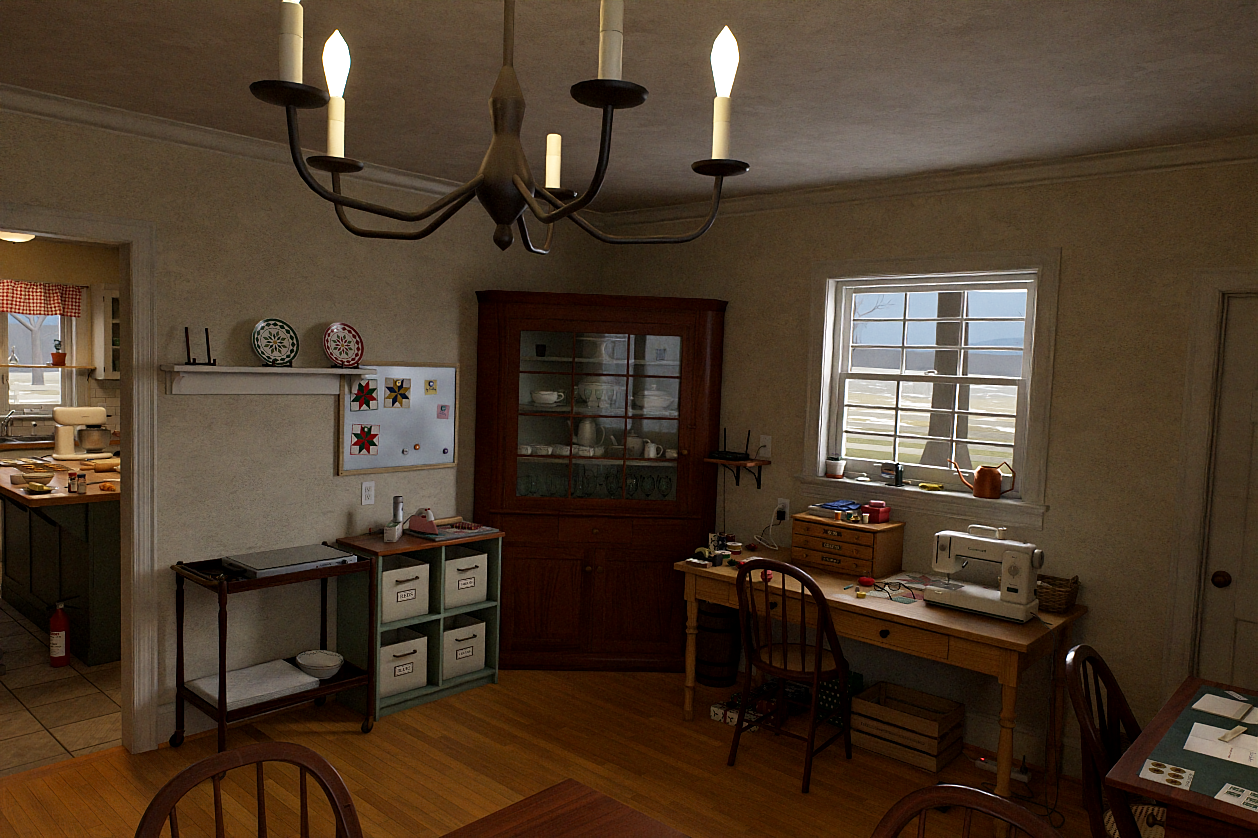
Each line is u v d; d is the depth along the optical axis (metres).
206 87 3.054
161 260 3.582
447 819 3.212
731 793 3.485
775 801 3.433
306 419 4.098
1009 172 3.774
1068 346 3.675
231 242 3.784
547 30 2.412
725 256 4.842
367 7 2.297
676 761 3.748
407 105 3.186
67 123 3.298
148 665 3.647
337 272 4.160
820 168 3.950
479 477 4.777
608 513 4.748
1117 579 3.575
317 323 4.104
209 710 3.494
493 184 0.990
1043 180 3.710
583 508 4.751
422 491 4.608
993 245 3.870
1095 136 3.269
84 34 2.573
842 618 3.596
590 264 5.401
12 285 7.039
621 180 4.365
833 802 3.442
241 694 3.573
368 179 4.218
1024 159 3.653
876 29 2.322
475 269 4.757
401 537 4.295
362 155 4.019
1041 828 1.540
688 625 4.136
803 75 2.706
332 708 4.176
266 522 3.992
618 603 4.799
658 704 4.368
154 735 3.680
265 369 3.784
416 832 3.117
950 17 2.226
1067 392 3.683
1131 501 3.533
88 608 4.587
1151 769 2.115
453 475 4.749
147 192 3.524
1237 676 3.388
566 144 3.678
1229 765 2.154
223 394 3.806
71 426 5.836
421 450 4.563
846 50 2.482
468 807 3.303
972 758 3.881
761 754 3.845
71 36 2.594
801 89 2.843
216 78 2.948
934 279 4.132
